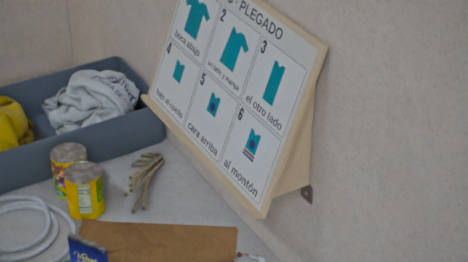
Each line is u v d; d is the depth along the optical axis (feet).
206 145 5.250
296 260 5.484
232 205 6.113
